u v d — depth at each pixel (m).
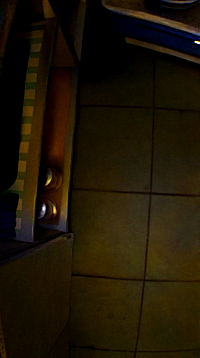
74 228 0.988
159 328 0.915
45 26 0.633
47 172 0.775
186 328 0.904
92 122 1.024
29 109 0.610
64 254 0.754
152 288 0.937
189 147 0.979
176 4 0.710
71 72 0.919
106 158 1.004
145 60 1.032
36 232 0.762
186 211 0.956
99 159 1.006
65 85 0.916
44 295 0.571
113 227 0.975
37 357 0.499
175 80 1.011
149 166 0.986
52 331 0.631
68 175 0.883
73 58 0.864
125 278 0.953
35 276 0.513
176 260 0.940
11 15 0.261
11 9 0.261
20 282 0.436
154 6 0.765
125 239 0.967
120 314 0.936
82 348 0.932
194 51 0.851
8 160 0.599
